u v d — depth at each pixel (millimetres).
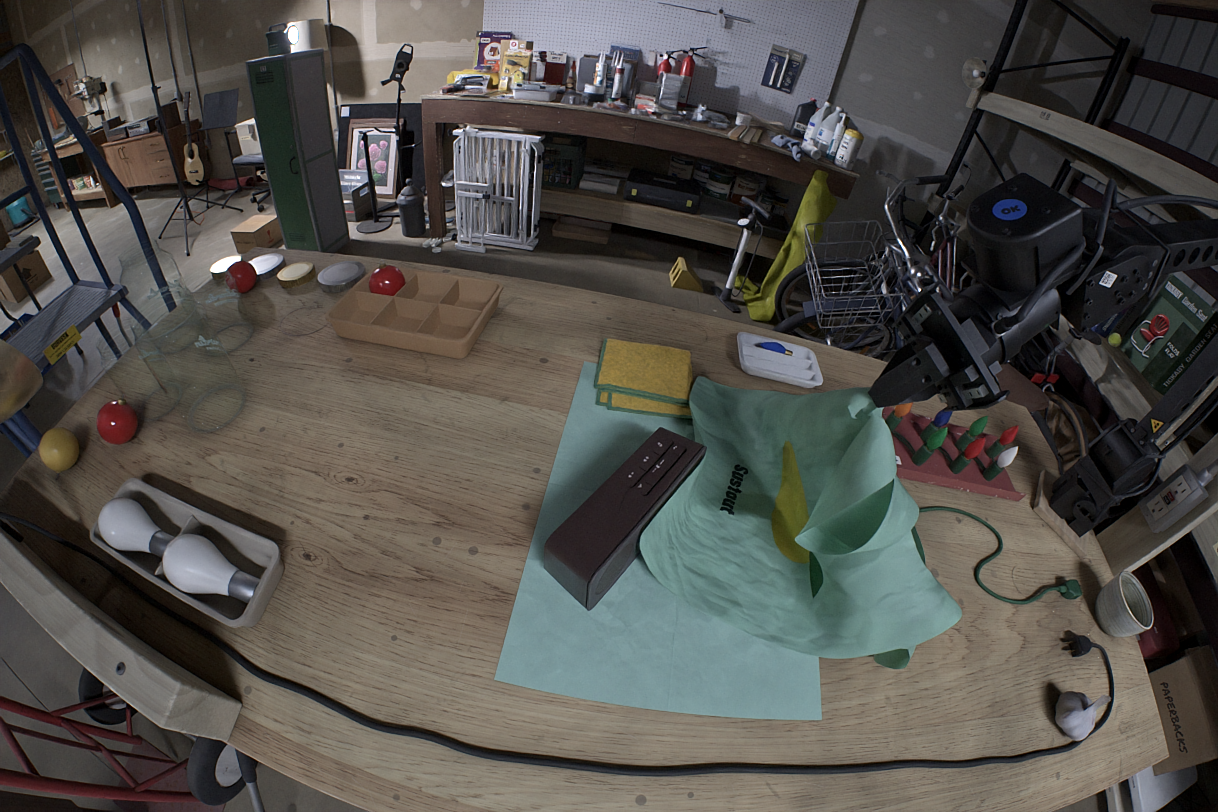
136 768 575
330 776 240
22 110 2072
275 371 517
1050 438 1063
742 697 335
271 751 238
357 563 369
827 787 279
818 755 300
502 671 328
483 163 2316
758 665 356
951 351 253
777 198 2734
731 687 341
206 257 2236
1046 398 907
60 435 316
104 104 2439
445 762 269
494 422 514
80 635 179
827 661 363
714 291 2542
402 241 2536
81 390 1336
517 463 479
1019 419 707
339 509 403
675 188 2389
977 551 469
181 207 2799
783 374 625
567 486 467
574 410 545
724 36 2210
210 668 266
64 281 1914
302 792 711
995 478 567
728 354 675
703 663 354
